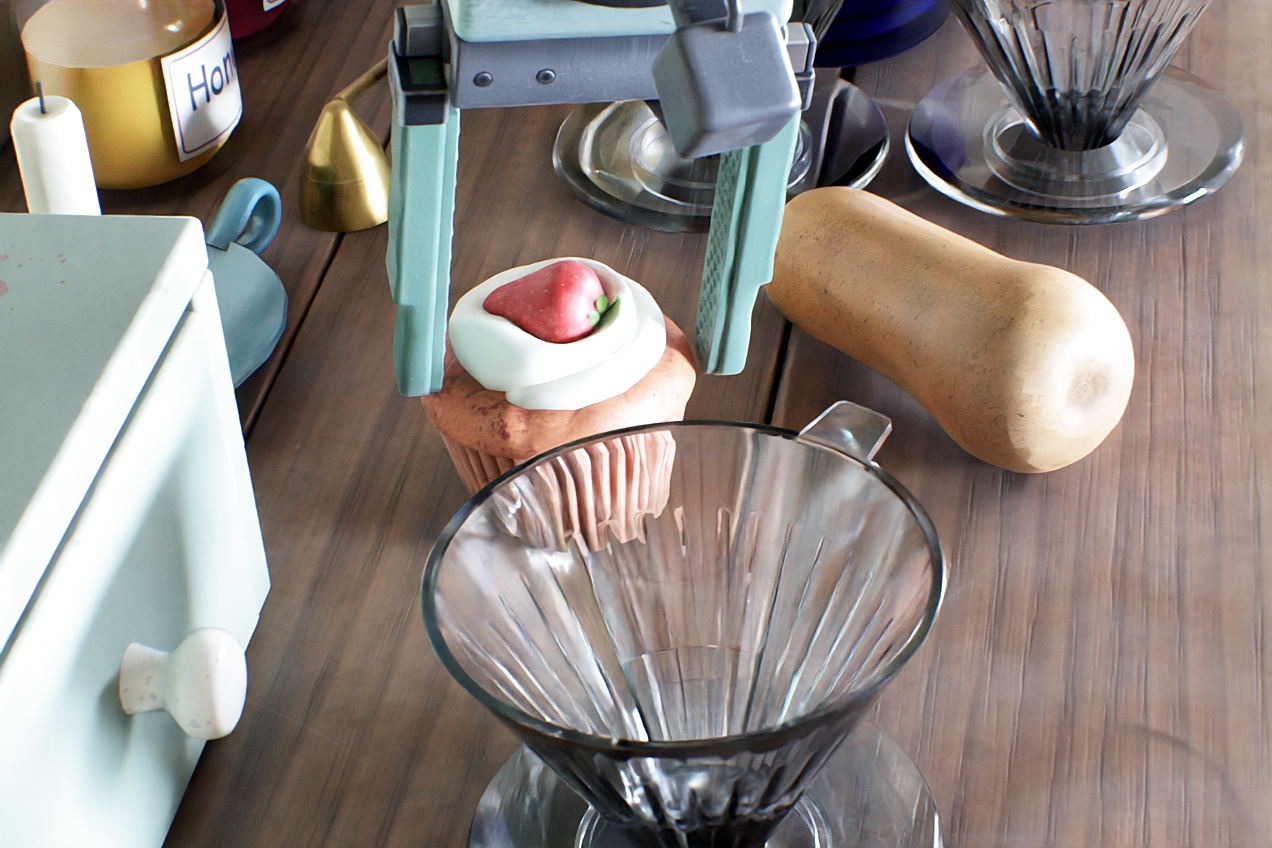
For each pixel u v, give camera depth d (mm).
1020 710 693
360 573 758
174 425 666
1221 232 871
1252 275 849
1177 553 740
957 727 689
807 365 826
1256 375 805
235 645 639
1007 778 672
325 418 821
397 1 1048
